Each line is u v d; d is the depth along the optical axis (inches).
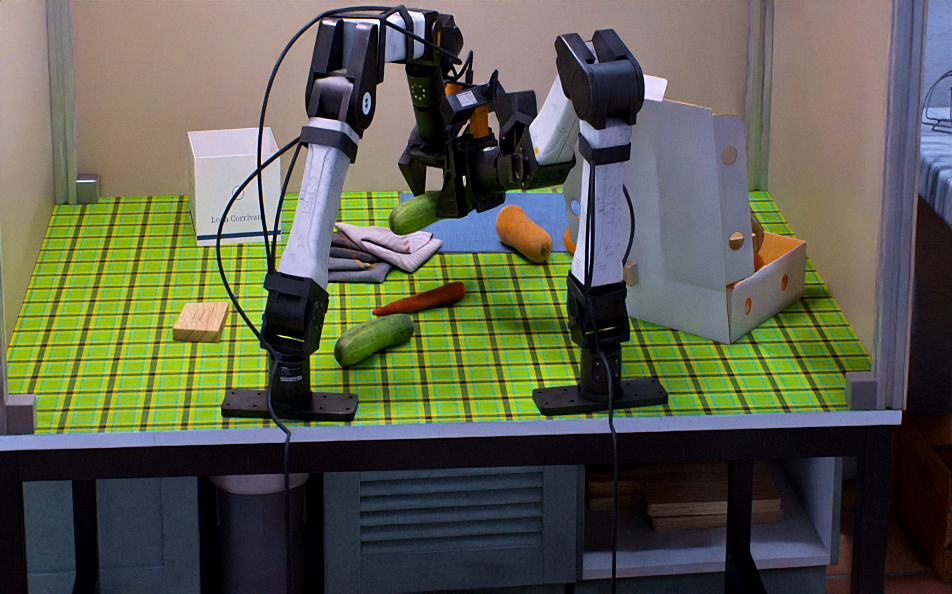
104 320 136.20
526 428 122.96
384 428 122.19
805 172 148.58
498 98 131.56
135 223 153.18
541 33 158.45
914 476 190.86
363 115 124.63
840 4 138.03
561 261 146.91
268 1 156.09
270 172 148.86
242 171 148.39
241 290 141.27
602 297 123.12
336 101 124.27
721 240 130.47
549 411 123.35
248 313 137.54
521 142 128.81
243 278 143.30
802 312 138.67
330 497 170.43
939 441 194.38
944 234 198.77
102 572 169.32
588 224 121.14
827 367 130.40
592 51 123.32
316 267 122.49
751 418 124.05
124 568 169.67
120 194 158.52
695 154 128.99
